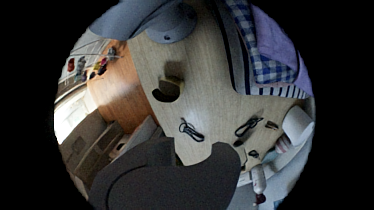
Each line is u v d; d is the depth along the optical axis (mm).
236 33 67
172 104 205
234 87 113
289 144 128
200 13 77
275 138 191
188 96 185
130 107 1500
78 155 925
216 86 159
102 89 1401
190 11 69
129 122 1797
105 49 817
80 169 557
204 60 135
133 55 146
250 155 251
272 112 150
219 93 165
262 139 207
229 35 72
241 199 344
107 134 1563
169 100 169
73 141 879
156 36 106
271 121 164
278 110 140
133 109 1511
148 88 192
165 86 181
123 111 1627
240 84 104
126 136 2019
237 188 445
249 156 271
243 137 218
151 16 53
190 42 119
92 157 988
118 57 927
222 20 61
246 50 75
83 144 1202
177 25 86
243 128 200
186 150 308
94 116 1825
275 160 234
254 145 229
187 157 341
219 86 157
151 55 144
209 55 127
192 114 209
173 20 69
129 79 1147
